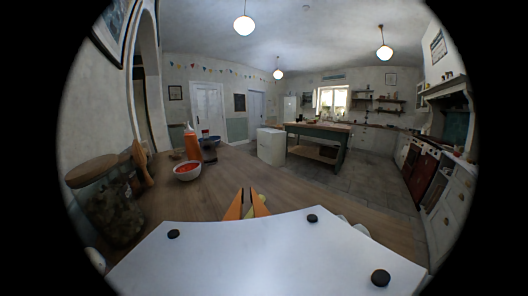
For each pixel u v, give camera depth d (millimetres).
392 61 1745
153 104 1541
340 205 219
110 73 193
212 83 2695
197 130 2729
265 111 4370
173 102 2152
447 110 561
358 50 1857
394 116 2298
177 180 310
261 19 1345
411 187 956
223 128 3276
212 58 2498
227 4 953
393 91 2152
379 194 1199
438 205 366
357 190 1369
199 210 209
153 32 719
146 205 188
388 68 2051
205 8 937
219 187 294
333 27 1352
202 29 1390
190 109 2482
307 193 269
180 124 528
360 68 2661
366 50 1752
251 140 4390
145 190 237
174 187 274
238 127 3647
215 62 2590
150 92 1446
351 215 187
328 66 3105
